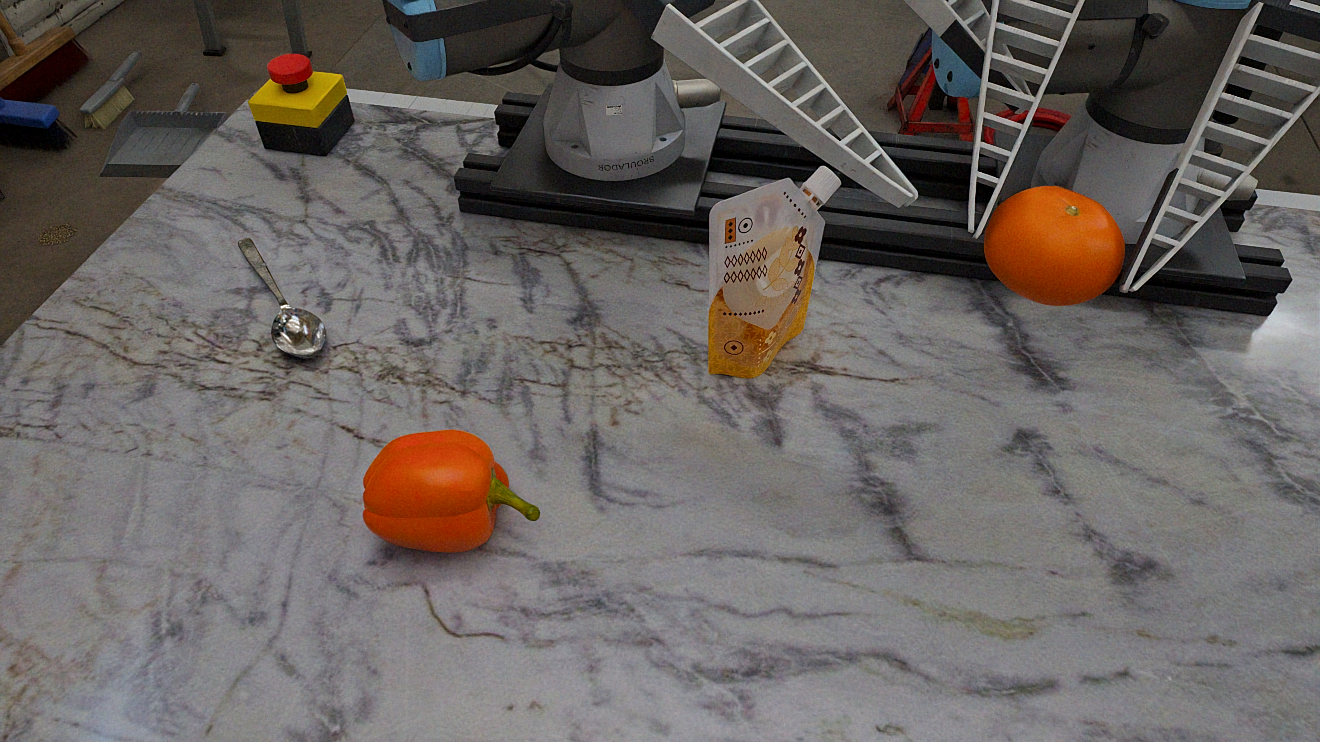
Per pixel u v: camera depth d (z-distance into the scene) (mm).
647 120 777
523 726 513
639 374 702
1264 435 659
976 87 654
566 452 649
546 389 691
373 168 895
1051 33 625
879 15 2744
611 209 805
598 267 790
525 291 769
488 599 568
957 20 396
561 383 695
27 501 620
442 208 849
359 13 2759
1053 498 621
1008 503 618
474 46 672
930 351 718
